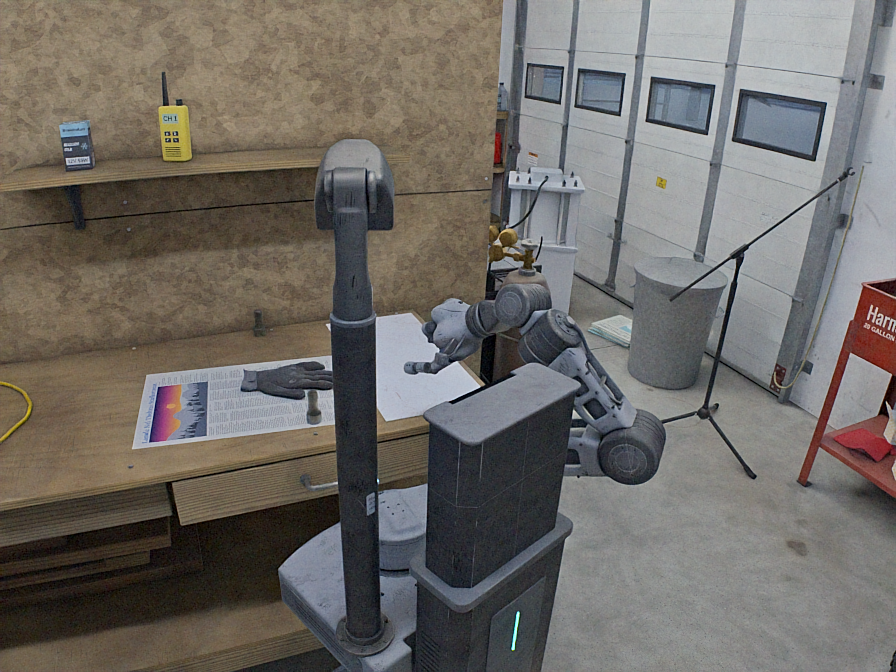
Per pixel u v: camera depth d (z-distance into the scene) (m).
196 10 1.277
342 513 0.834
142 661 1.275
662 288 3.079
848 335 2.298
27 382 1.331
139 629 1.351
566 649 1.835
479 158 1.689
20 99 1.205
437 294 1.812
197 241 1.487
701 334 3.170
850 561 2.166
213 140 1.407
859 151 2.663
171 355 1.480
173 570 1.495
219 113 1.387
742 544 2.257
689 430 2.955
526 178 3.871
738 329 3.454
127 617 1.378
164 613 1.399
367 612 0.905
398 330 1.653
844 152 2.644
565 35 4.488
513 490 0.829
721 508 2.443
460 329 1.081
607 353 3.668
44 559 1.351
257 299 1.607
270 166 1.327
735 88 3.195
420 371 1.172
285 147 1.479
